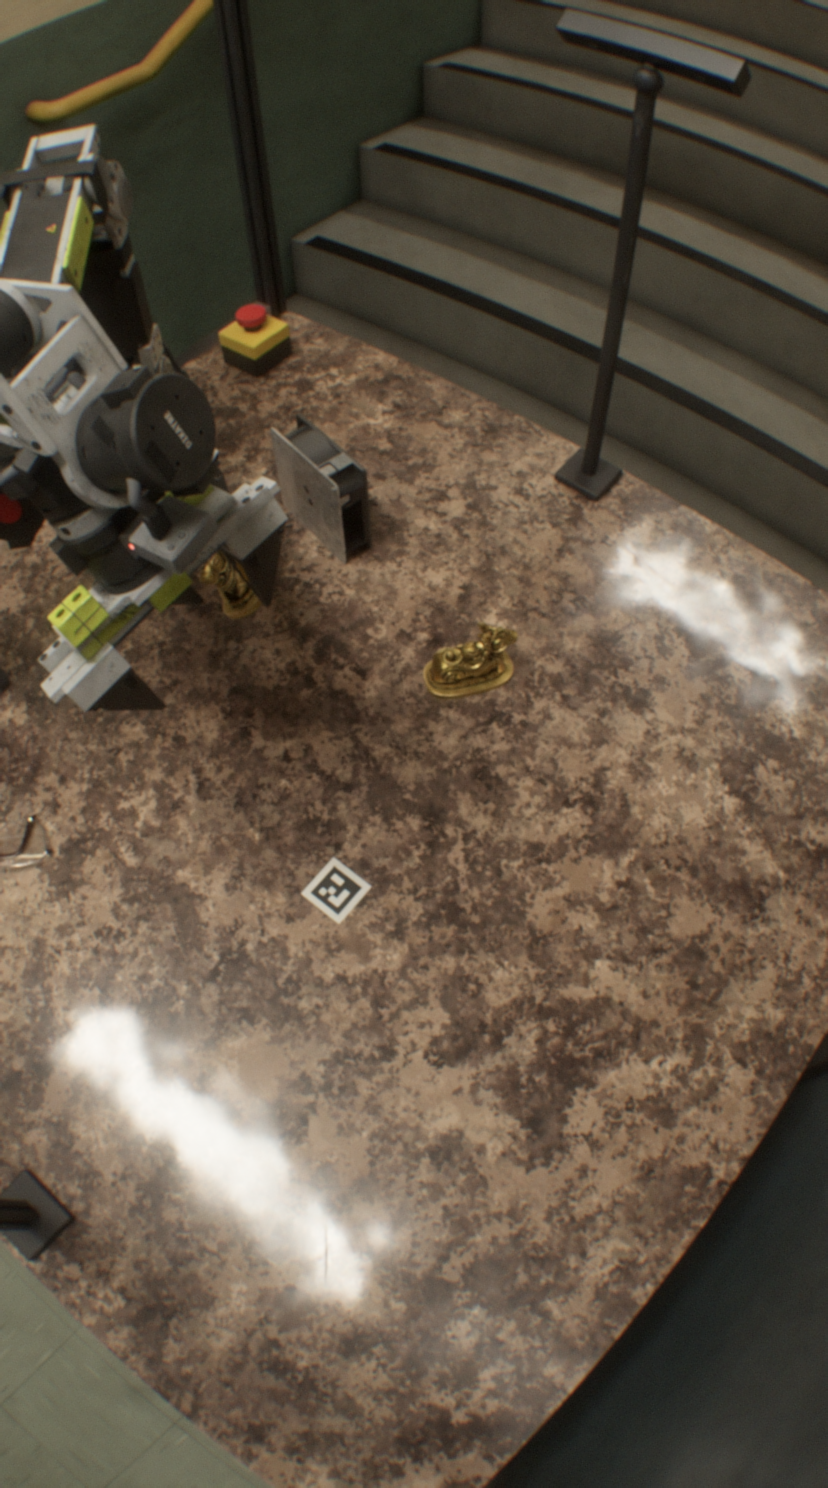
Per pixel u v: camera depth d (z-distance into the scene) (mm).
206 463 451
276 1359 580
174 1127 679
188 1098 691
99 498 452
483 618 913
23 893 784
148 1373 571
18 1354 1147
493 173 1844
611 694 864
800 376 1671
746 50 1645
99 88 1240
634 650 888
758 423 1619
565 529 969
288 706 871
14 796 834
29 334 431
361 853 794
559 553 953
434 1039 711
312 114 1770
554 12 1779
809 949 727
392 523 981
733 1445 381
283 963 748
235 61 826
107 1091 694
